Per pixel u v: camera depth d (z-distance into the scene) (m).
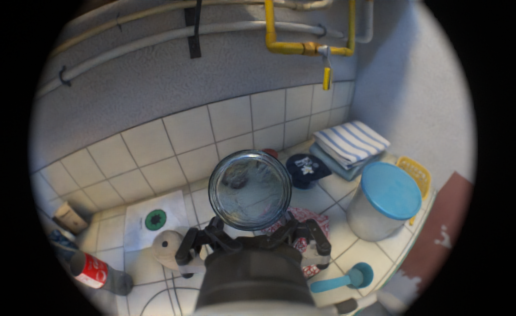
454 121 0.236
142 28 0.217
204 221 0.355
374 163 0.299
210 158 0.446
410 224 0.262
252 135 0.468
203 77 0.335
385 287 0.535
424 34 0.231
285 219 0.176
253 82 0.395
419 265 0.358
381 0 0.292
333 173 0.453
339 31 0.406
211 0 0.227
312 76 0.462
